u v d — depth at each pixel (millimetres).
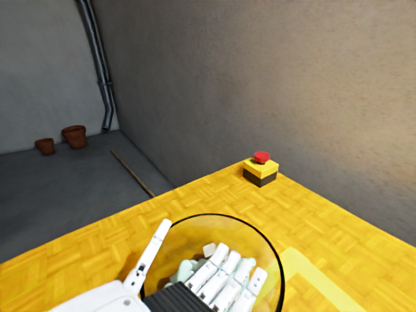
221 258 311
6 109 2266
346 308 365
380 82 528
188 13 1029
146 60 1576
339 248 450
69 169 2128
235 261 302
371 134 568
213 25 918
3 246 1433
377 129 556
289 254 438
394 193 573
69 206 1691
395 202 578
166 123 1617
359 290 388
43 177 2021
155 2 1242
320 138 681
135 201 1732
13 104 2273
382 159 567
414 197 550
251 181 633
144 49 1549
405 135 523
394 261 437
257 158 606
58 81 2374
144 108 1909
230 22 838
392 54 505
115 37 1982
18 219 1602
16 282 413
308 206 553
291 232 484
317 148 699
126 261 428
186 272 320
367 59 535
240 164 722
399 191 564
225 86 967
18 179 2004
